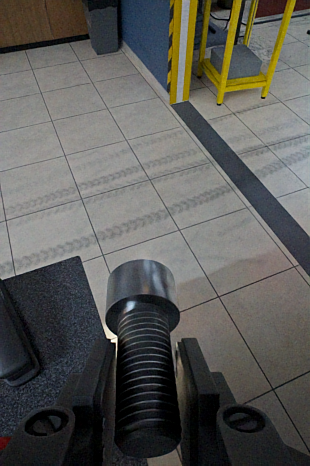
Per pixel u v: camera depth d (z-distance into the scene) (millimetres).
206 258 1521
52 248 1559
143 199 1757
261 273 1471
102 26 2651
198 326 1318
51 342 373
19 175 1877
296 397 1156
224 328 1313
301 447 1065
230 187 1813
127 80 2554
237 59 2236
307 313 1352
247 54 2283
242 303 1380
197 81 2542
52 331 381
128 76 2593
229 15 3391
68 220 1667
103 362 95
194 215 1686
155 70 2386
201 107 2314
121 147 2035
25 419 71
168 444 89
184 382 90
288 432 1091
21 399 337
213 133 2123
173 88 2241
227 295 1403
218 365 1224
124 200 1753
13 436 65
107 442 89
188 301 1386
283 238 1592
